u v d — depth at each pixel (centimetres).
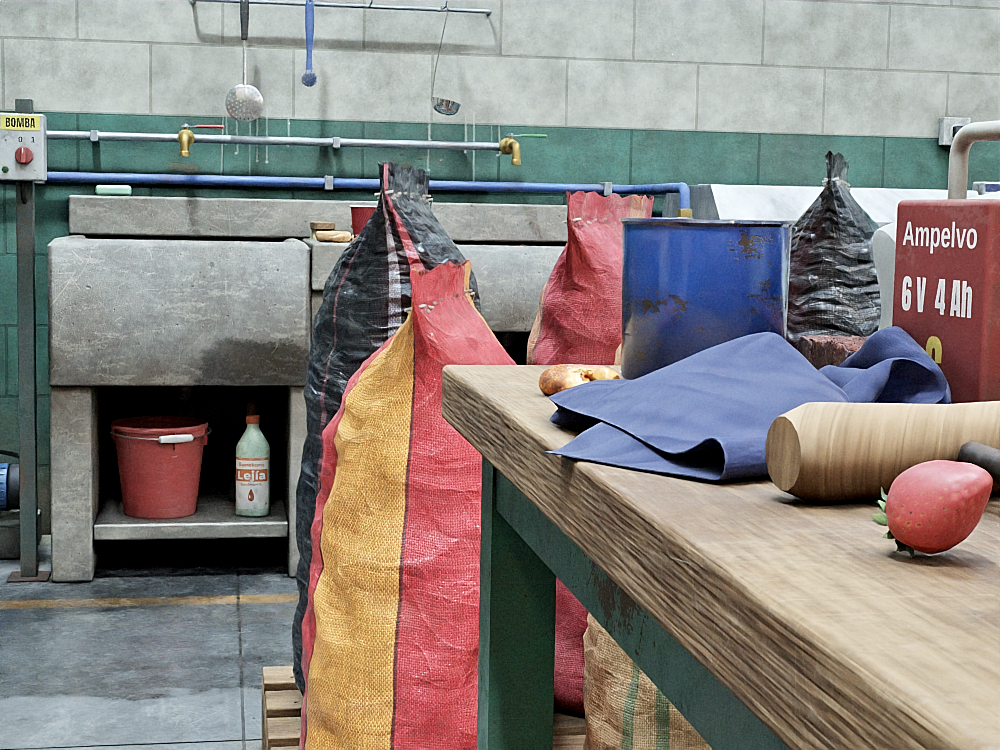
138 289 390.7
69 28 442.5
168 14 446.8
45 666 325.7
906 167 490.0
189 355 394.5
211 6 448.7
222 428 461.3
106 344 390.7
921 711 27.3
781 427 46.3
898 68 486.3
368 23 456.8
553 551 68.1
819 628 32.4
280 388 463.1
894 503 38.7
